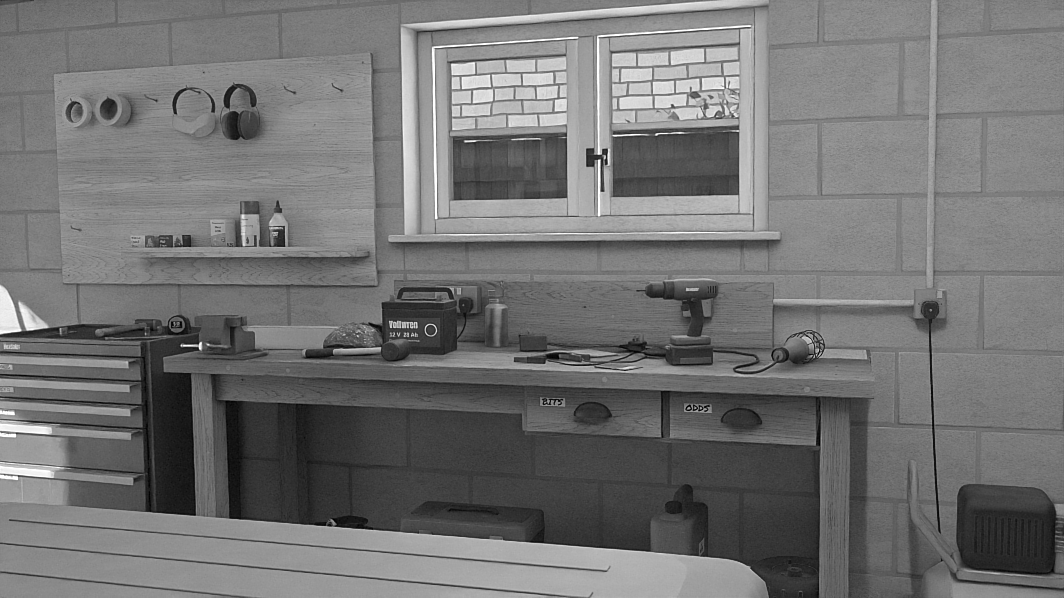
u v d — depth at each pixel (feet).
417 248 11.198
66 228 12.485
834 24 9.751
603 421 8.782
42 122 12.566
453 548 5.085
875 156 9.724
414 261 11.219
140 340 10.824
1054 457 9.449
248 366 9.574
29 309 12.824
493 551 5.031
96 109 11.998
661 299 10.272
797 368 8.621
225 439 10.153
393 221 11.261
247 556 4.994
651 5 10.274
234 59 11.703
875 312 9.826
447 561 4.887
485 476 11.154
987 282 9.511
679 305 10.222
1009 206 9.411
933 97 9.467
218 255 11.494
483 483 11.166
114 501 10.615
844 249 9.869
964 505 8.870
